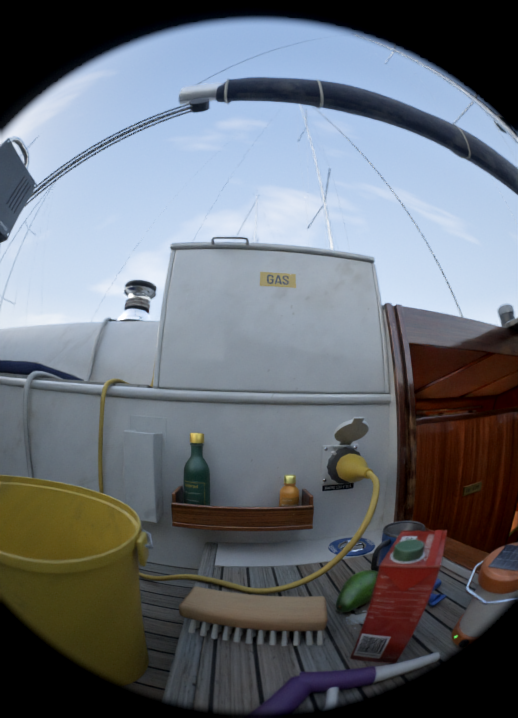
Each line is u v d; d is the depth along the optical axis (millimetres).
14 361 641
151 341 1086
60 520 293
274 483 613
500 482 661
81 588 125
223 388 637
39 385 599
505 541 592
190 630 219
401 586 159
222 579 390
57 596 104
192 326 659
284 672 143
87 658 87
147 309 1249
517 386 1405
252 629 226
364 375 664
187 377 636
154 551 555
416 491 691
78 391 610
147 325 1123
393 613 152
